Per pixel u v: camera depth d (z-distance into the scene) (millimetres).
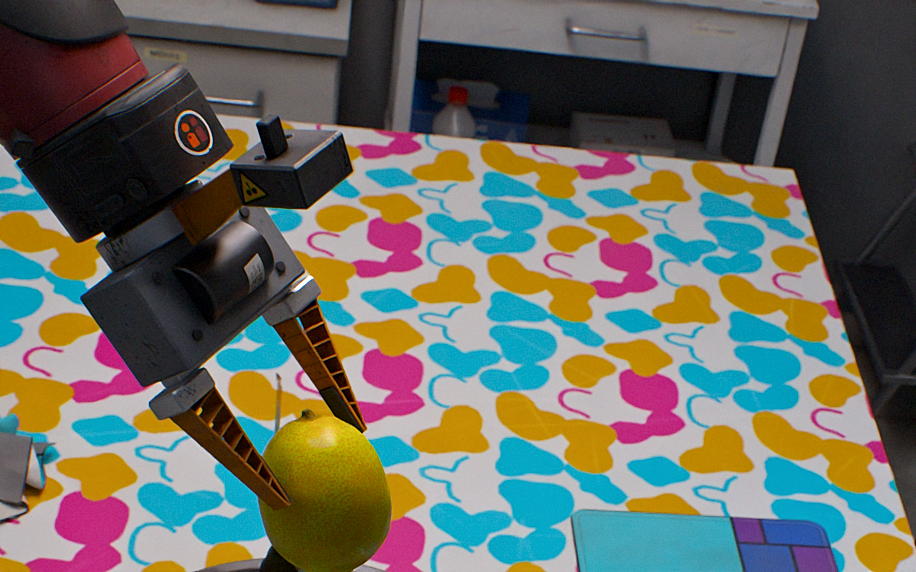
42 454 1764
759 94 3209
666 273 2220
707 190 2395
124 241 948
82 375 1906
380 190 2281
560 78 3173
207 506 1772
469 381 1991
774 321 2170
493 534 1797
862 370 3484
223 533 1744
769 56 2695
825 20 3127
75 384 1892
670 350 2092
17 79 906
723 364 2084
